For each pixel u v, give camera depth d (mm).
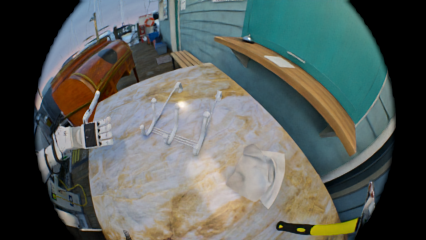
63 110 324
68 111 381
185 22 1485
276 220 217
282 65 397
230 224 219
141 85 540
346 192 304
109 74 707
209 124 411
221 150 354
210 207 248
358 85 176
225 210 244
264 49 552
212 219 227
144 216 201
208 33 1133
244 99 512
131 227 165
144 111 426
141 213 204
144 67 2326
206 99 491
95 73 502
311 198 243
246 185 289
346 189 328
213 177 301
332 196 447
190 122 410
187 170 306
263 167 314
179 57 1613
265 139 389
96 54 533
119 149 311
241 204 255
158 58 2654
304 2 186
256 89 928
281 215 225
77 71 323
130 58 1185
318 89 340
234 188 283
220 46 1064
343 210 250
